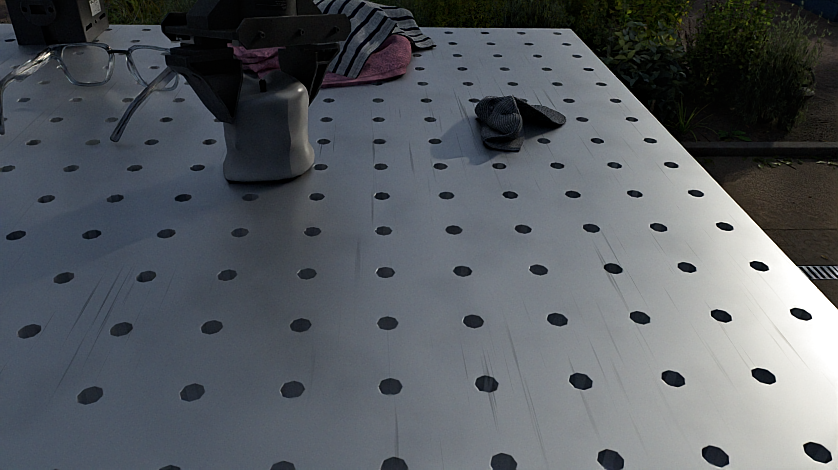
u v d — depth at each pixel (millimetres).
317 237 463
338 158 570
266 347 367
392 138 608
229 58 473
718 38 2897
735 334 387
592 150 597
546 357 366
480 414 330
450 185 534
